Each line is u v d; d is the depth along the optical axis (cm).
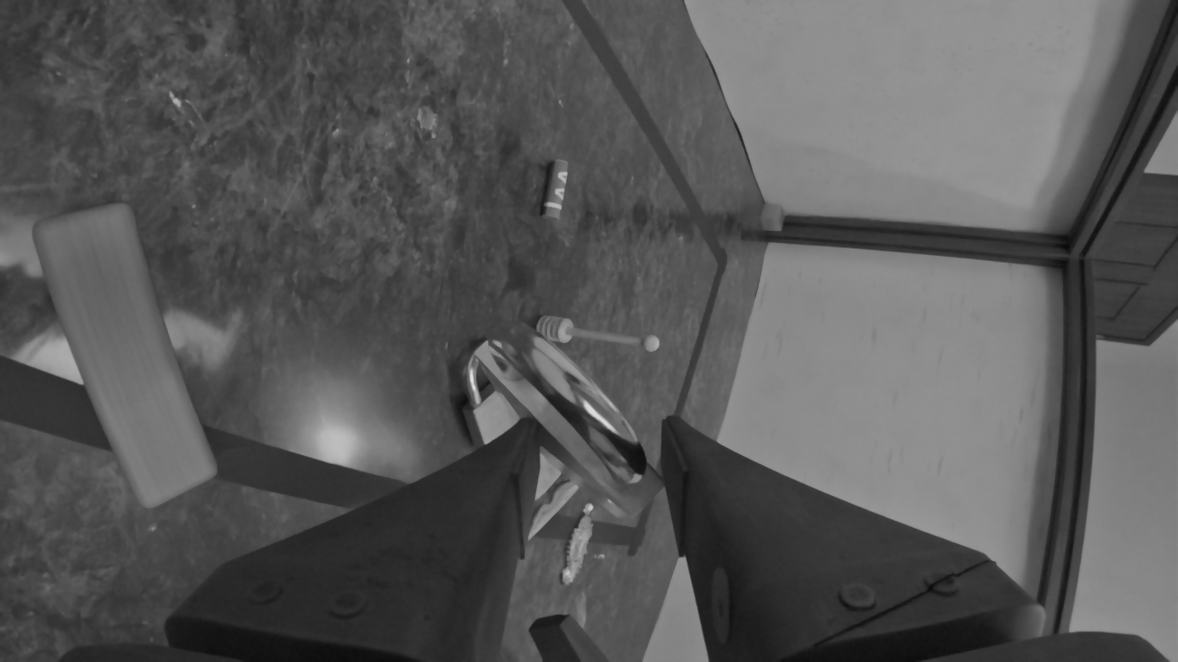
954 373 71.2
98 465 18.0
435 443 35.8
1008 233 70.5
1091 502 138.7
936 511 64.8
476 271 37.2
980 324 71.9
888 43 52.6
